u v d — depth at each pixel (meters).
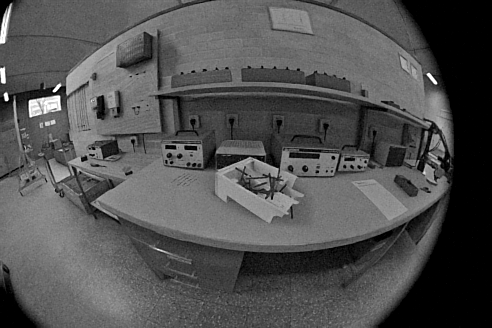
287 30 0.602
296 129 0.825
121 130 1.196
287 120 0.826
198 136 0.703
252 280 0.701
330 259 0.641
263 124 0.883
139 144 1.230
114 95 1.027
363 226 0.199
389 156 0.396
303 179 0.522
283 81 0.554
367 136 0.628
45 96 3.769
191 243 0.387
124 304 0.446
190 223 0.358
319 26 0.503
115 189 0.517
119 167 0.871
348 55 0.500
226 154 0.630
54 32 1.060
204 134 0.745
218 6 0.657
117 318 0.311
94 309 0.298
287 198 0.318
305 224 0.296
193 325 0.383
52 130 4.616
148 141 1.187
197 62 0.860
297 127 0.819
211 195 0.485
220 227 0.339
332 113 0.703
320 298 0.364
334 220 0.272
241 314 0.447
